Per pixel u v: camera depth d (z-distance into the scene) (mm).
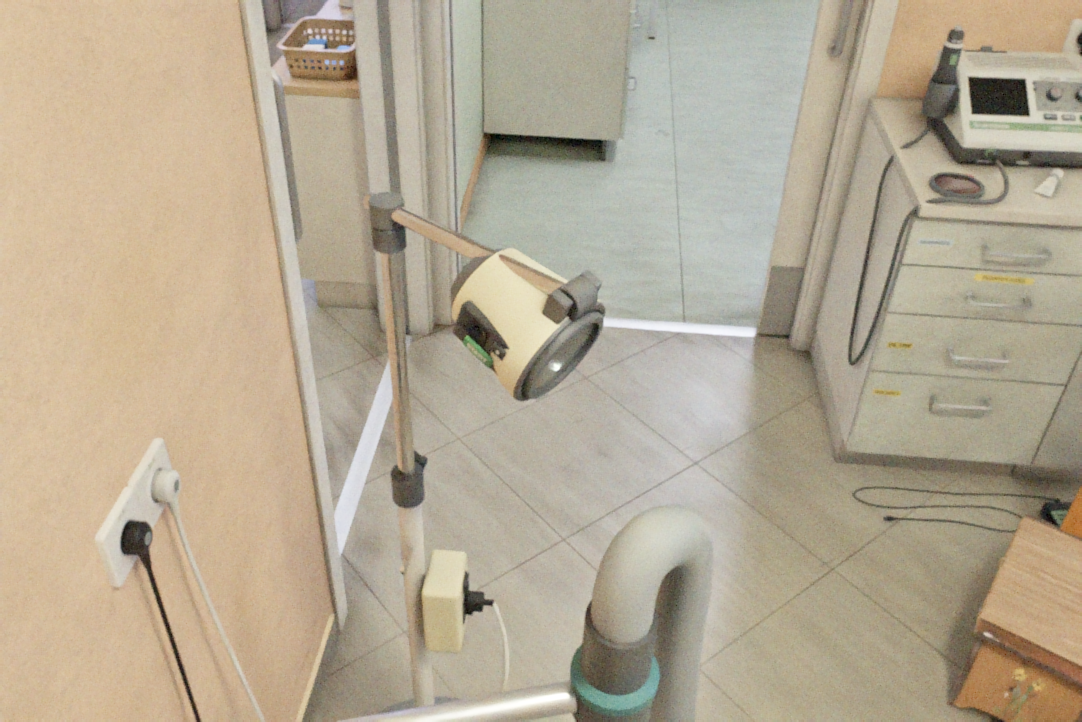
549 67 3819
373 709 1986
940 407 2337
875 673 2084
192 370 1260
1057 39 2405
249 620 1553
